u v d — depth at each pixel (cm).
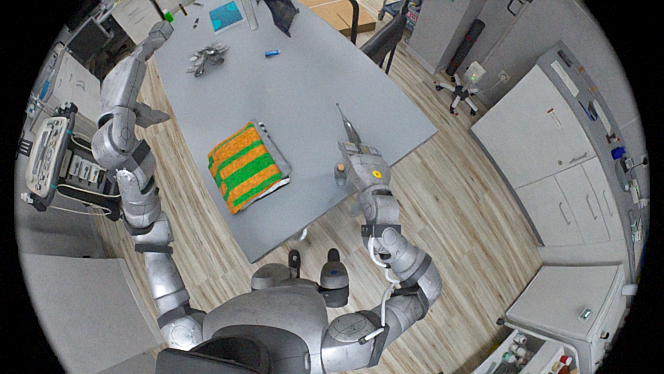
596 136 61.8
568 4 47.1
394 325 32.9
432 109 160.9
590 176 72.8
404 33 177.6
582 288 79.0
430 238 142.7
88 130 139.5
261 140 60.4
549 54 70.4
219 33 74.8
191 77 70.3
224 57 71.7
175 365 12.9
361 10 171.0
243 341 23.9
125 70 20.2
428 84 165.6
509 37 102.9
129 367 94.3
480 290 135.0
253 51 71.8
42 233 74.8
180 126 66.2
